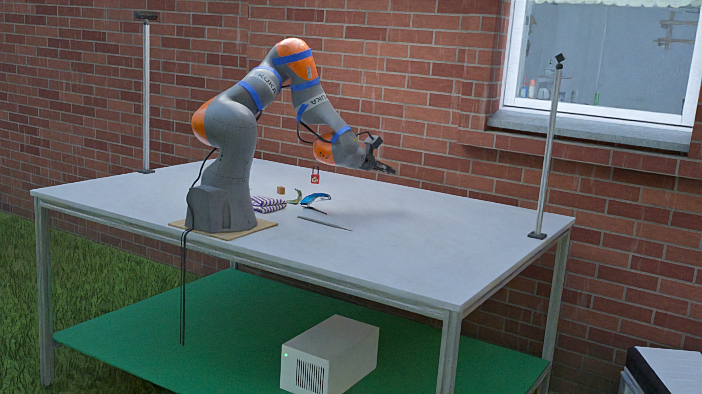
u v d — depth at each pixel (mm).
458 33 3313
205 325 3245
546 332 3109
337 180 3441
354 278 2085
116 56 4643
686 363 2662
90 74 4816
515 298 3363
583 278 3168
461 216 2896
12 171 5511
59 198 2759
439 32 3365
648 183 2955
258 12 3942
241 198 2448
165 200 2830
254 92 2497
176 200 2842
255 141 2429
